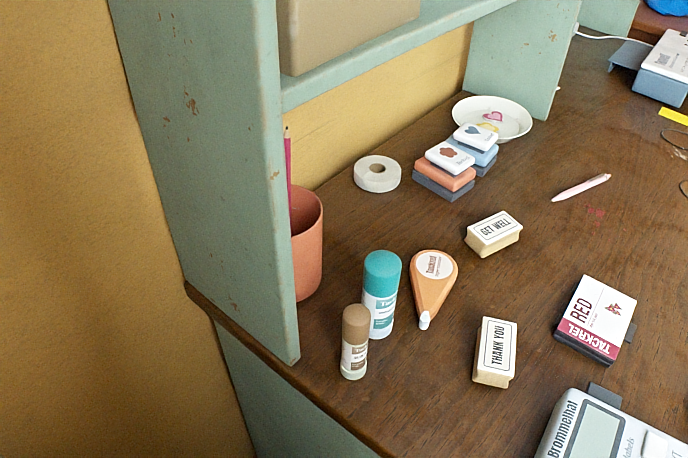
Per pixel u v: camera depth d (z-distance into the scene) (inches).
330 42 11.55
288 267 14.14
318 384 17.20
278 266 13.77
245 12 8.88
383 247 22.38
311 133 24.96
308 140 25.05
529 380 17.28
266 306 15.93
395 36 13.31
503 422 16.07
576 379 17.25
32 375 17.62
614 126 31.42
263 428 27.91
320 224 18.11
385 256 16.75
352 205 24.56
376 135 30.32
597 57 40.82
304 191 19.24
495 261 21.79
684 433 15.45
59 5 12.40
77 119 14.60
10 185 13.75
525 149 28.77
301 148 24.91
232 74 10.26
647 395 16.63
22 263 15.27
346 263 21.62
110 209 17.32
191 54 10.92
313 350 18.27
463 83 34.06
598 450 13.64
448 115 31.56
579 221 23.93
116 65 14.78
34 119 13.43
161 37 11.43
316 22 10.78
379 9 12.59
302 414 21.12
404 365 17.81
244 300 17.03
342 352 16.64
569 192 25.07
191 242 17.60
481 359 16.71
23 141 13.47
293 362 17.60
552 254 22.15
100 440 22.77
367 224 23.52
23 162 13.77
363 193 25.29
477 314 19.57
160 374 24.35
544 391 16.92
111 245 18.12
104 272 18.44
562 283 20.81
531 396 16.79
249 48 9.39
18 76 12.45
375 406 16.58
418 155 27.97
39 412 18.71
